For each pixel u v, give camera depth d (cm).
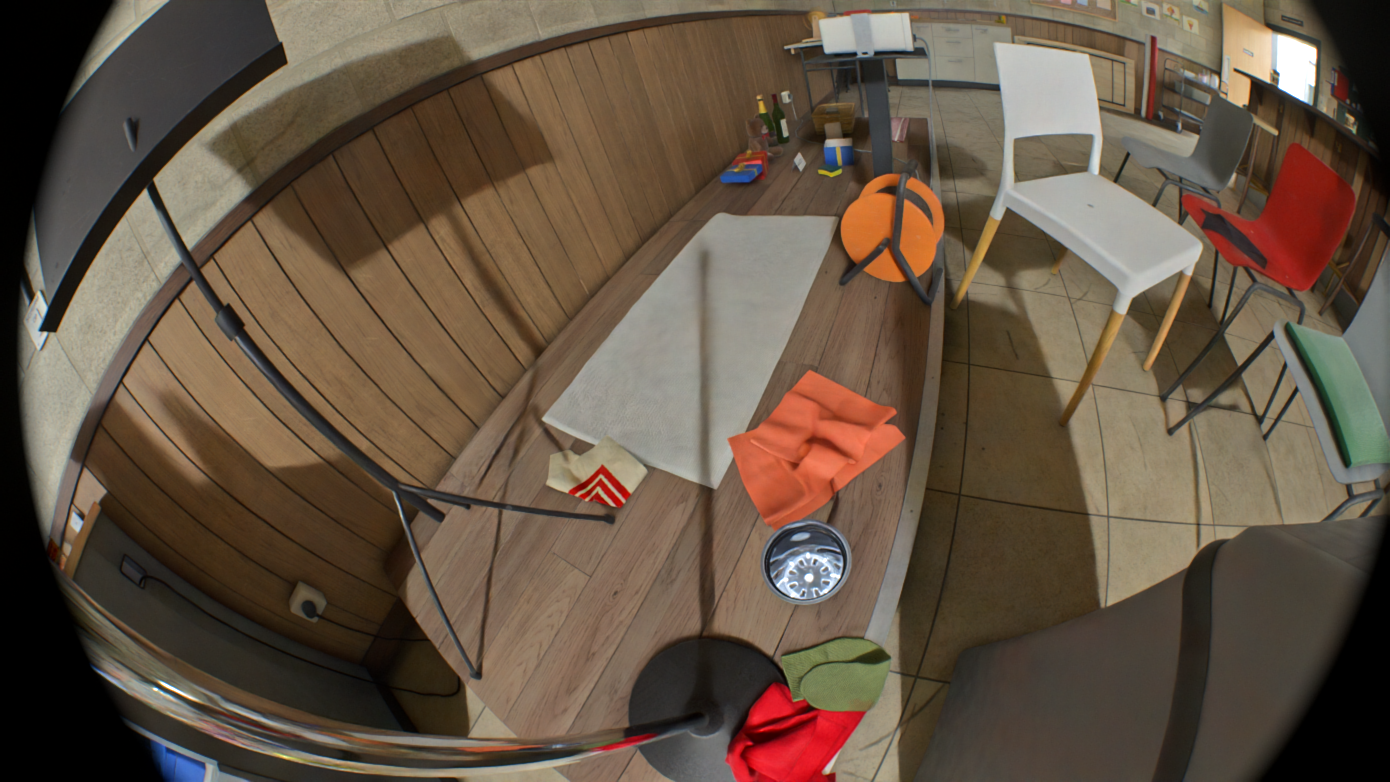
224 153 27.6
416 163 69.9
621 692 45.3
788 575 54.3
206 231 28.7
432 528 75.7
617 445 80.5
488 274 95.4
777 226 131.4
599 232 129.6
